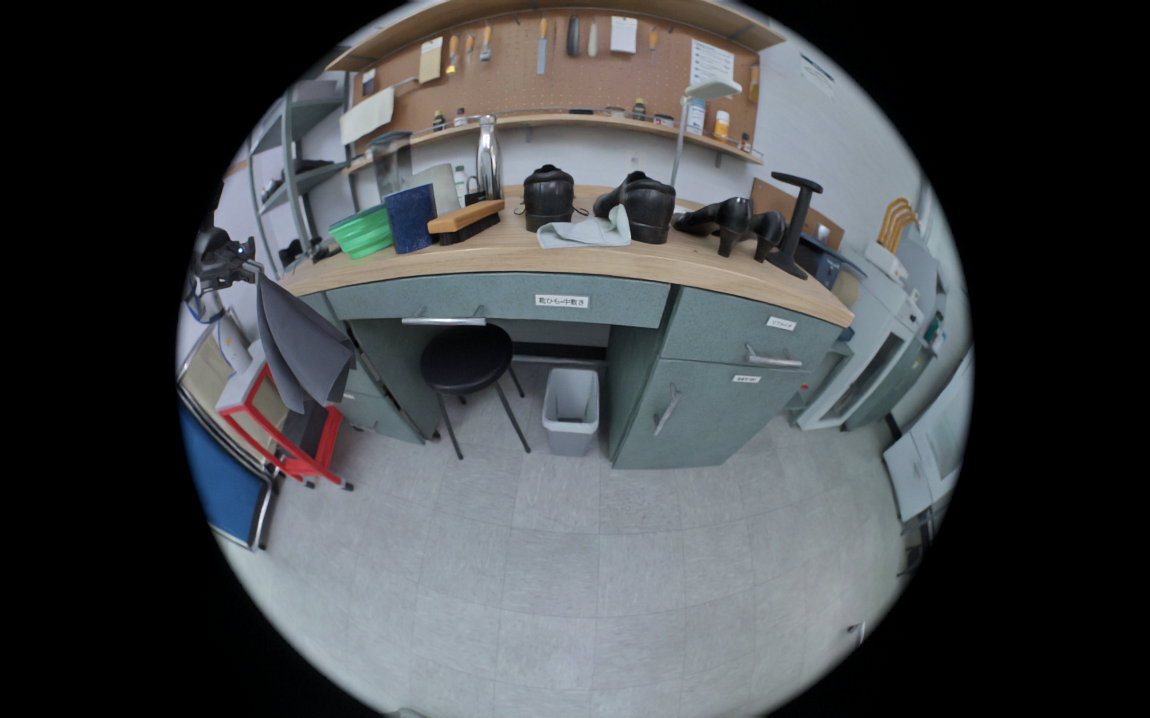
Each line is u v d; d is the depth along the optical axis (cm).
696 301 33.6
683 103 36.9
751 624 38.2
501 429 101.0
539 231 32.3
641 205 29.2
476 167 42.4
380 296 34.6
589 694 26.8
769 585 48.4
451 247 30.3
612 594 56.5
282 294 14.5
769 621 36.2
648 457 73.1
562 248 29.4
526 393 115.6
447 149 59.0
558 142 60.5
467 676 27.6
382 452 85.2
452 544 64.6
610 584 59.2
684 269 30.0
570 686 29.6
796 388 46.7
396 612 39.4
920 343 34.4
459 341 71.6
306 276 31.4
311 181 39.7
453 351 68.2
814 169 45.2
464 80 37.7
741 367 42.8
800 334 35.2
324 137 35.1
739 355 40.6
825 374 83.1
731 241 31.3
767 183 57.1
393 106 38.1
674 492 83.2
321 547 45.0
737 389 47.7
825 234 52.2
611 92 44.4
